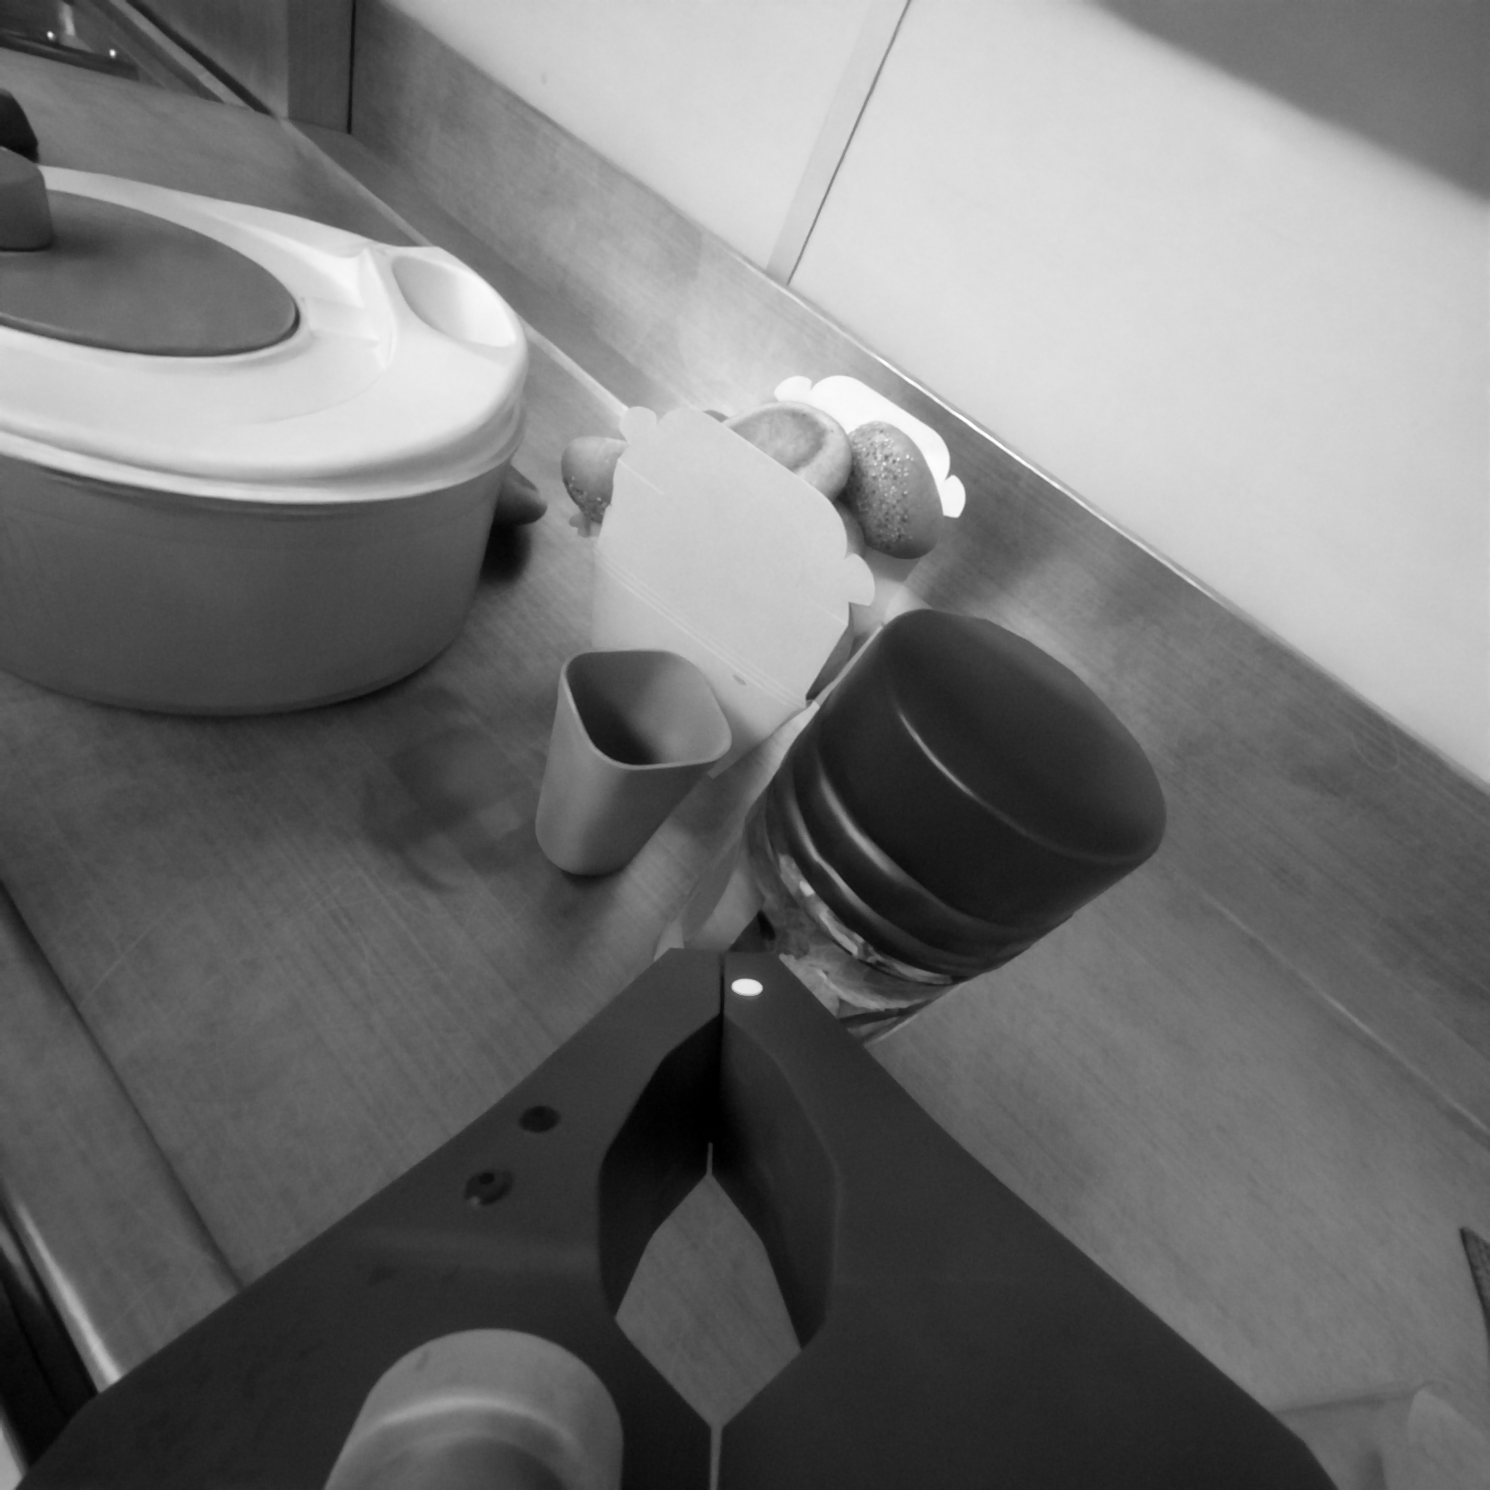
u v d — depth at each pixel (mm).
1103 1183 330
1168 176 466
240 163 721
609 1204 75
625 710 324
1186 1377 54
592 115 704
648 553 328
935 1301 59
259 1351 51
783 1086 88
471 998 273
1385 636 482
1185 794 573
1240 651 516
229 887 265
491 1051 264
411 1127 238
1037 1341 56
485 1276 58
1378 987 519
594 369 702
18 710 277
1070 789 123
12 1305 614
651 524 317
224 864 270
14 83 638
